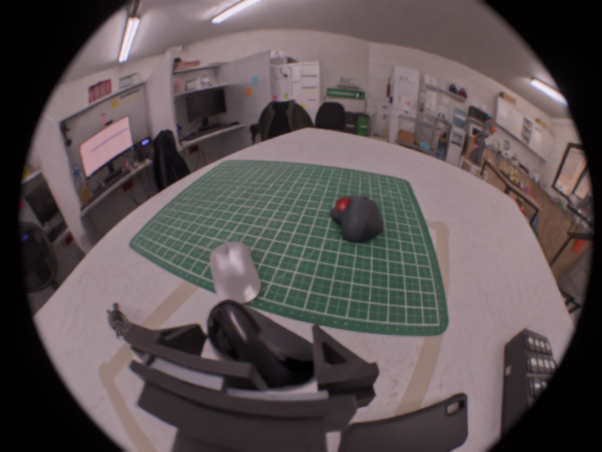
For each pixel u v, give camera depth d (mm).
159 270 245
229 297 206
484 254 269
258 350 91
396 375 142
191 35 1255
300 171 511
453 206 407
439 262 265
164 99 689
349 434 85
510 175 1111
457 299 206
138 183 1169
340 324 198
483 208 415
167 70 541
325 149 686
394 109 2838
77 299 131
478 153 1697
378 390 132
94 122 487
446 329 172
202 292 225
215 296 223
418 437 59
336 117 1721
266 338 96
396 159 650
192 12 630
